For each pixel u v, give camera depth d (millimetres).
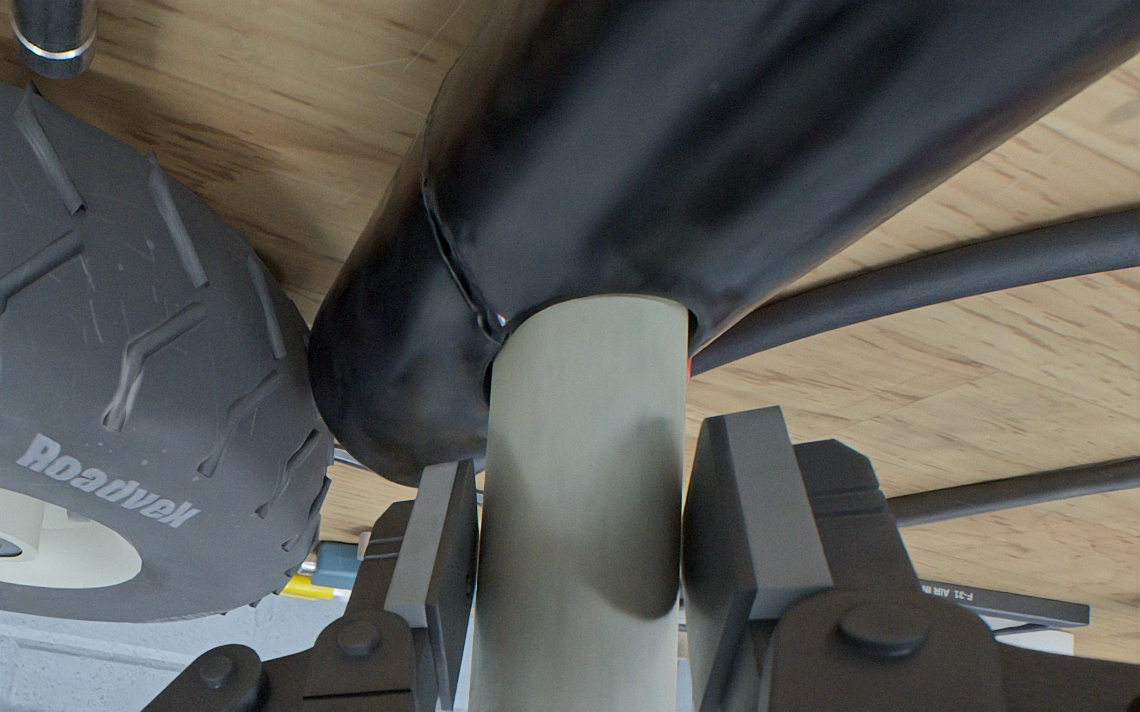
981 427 191
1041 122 109
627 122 71
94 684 459
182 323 122
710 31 62
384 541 93
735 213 72
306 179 139
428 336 106
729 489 66
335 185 139
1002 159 116
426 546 81
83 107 129
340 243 155
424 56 112
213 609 256
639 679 79
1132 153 112
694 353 96
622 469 82
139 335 119
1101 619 328
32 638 453
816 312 147
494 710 88
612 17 67
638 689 79
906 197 71
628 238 79
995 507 216
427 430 123
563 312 89
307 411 162
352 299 121
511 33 79
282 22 109
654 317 85
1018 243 127
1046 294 142
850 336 162
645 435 83
